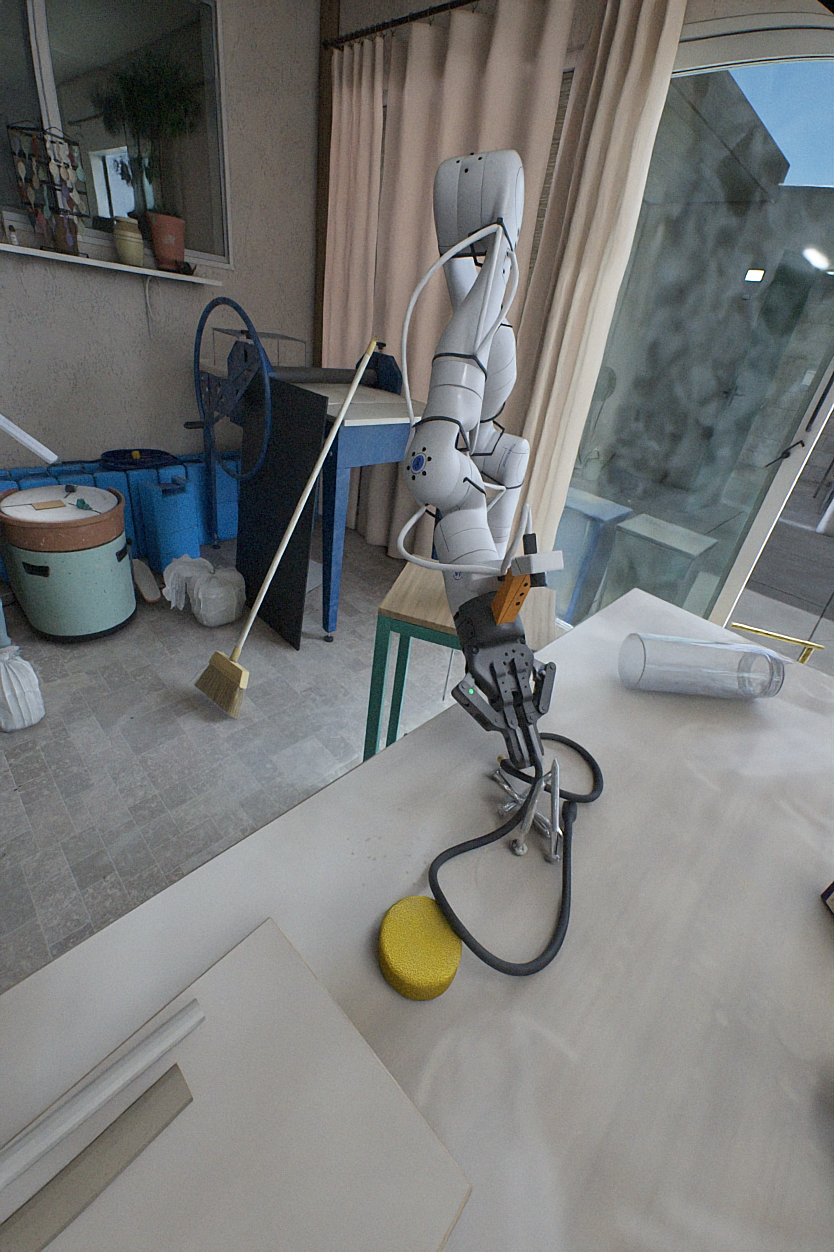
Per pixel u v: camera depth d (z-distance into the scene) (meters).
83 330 2.385
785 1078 0.353
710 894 0.465
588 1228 0.281
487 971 0.384
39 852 1.315
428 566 0.526
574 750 0.603
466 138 2.130
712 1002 0.387
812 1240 0.286
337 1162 0.280
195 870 0.419
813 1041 0.375
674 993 0.389
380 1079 0.312
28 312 2.227
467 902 0.428
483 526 0.583
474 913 0.421
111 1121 0.282
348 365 2.909
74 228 2.100
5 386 2.271
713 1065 0.353
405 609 1.055
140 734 1.693
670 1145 0.315
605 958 0.404
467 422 0.613
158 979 0.351
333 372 2.400
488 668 0.544
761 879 0.486
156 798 1.496
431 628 1.035
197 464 2.733
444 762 0.560
